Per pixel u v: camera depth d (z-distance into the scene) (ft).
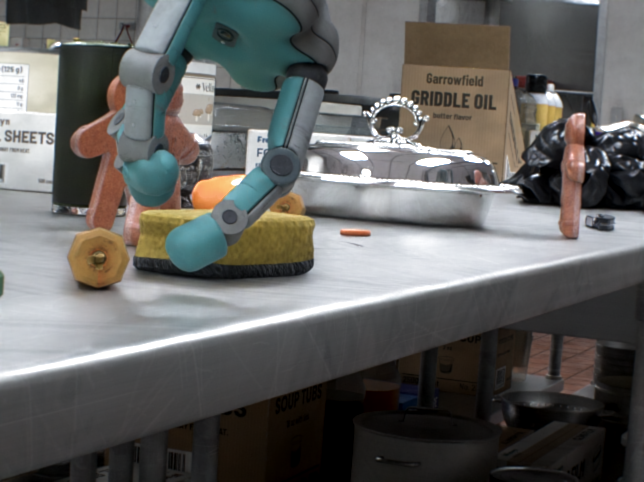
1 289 2.333
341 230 4.301
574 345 25.013
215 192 4.289
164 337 2.059
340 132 10.980
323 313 2.522
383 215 5.010
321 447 10.395
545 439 10.466
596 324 7.657
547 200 7.496
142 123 2.549
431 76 10.910
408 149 5.031
